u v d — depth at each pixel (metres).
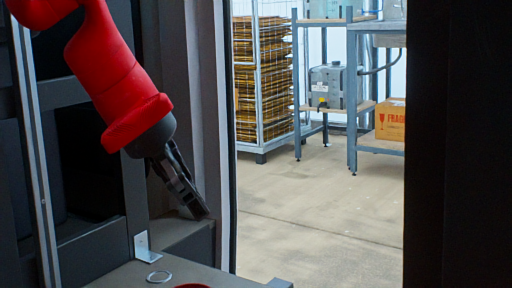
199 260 1.255
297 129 3.923
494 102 0.364
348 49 3.570
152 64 1.354
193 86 1.241
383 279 2.310
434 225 0.443
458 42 0.370
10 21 0.837
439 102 0.422
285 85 4.225
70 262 0.990
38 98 0.909
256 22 3.703
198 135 1.269
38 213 0.903
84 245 1.013
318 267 2.437
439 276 0.449
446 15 0.406
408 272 0.465
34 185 0.893
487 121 0.369
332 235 2.750
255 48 3.766
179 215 1.331
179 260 1.104
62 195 1.302
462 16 0.365
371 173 3.645
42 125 1.242
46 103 0.922
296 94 3.872
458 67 0.373
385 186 3.393
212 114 1.254
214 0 1.199
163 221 1.302
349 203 3.151
